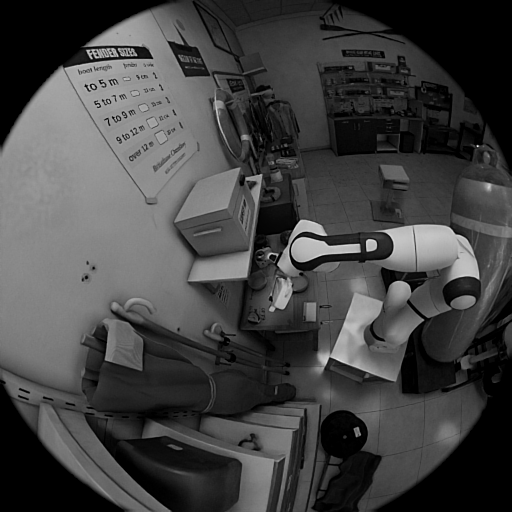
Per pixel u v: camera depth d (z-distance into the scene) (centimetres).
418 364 89.9
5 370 9.5
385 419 95.5
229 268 66.7
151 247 53.9
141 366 29.1
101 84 26.8
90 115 27.7
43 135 17.5
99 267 36.1
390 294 58.0
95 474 6.5
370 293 167.7
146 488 12.6
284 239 130.5
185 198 72.4
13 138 10.6
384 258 33.0
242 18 135.1
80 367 26.3
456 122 193.2
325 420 114.6
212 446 26.7
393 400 102.5
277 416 68.6
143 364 30.6
